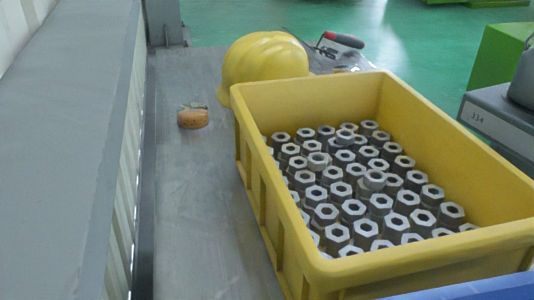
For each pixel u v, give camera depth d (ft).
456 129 1.922
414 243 1.312
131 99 6.635
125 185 4.900
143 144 7.275
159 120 2.921
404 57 11.014
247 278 1.789
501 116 2.943
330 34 4.011
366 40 12.114
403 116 2.330
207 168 2.453
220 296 1.711
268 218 1.893
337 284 1.254
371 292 1.392
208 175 2.396
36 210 1.091
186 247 1.932
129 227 5.171
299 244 1.324
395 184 2.036
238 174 2.408
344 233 1.752
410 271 1.322
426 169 2.186
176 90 3.329
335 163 2.256
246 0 15.769
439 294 1.153
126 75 2.101
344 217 1.894
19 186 1.173
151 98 8.794
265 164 1.663
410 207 1.922
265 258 1.884
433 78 9.888
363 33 12.650
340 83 2.429
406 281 1.414
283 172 2.330
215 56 3.962
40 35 2.253
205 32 12.516
